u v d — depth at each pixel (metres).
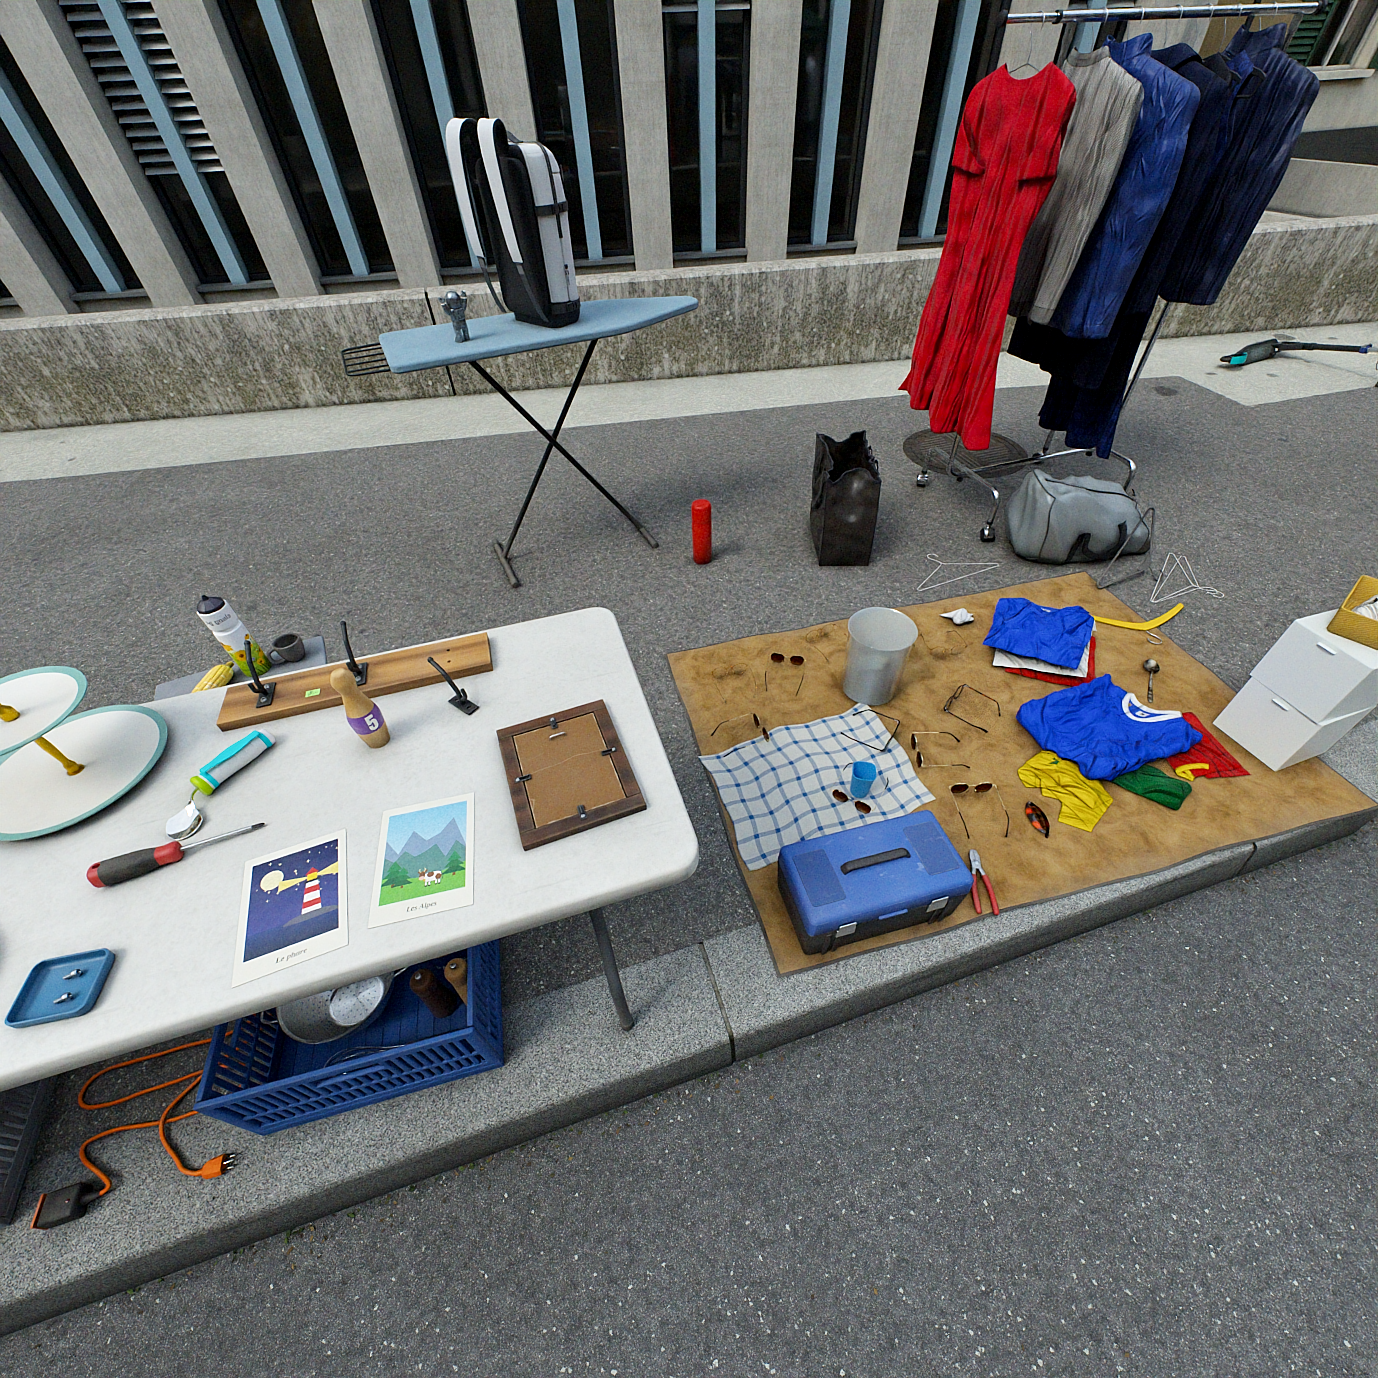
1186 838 1.637
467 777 0.935
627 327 2.095
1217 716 1.928
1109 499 2.454
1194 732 1.808
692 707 2.028
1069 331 2.202
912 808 1.727
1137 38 1.774
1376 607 1.576
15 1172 1.193
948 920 1.502
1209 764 1.783
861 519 2.402
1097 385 2.319
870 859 1.406
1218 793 1.731
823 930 1.352
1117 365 2.342
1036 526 2.407
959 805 1.731
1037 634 2.067
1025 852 1.623
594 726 0.983
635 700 1.037
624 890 0.811
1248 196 1.985
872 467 2.366
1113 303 2.037
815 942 1.393
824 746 1.894
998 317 2.079
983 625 2.271
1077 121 1.887
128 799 0.927
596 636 1.157
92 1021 0.707
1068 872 1.580
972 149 2.032
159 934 0.777
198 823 0.885
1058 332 2.385
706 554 2.583
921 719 1.960
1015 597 2.382
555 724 0.984
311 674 1.081
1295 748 1.709
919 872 1.400
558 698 1.046
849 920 1.352
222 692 1.084
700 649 2.231
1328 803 1.696
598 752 0.945
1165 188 1.810
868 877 1.396
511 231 1.823
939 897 1.392
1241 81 1.860
